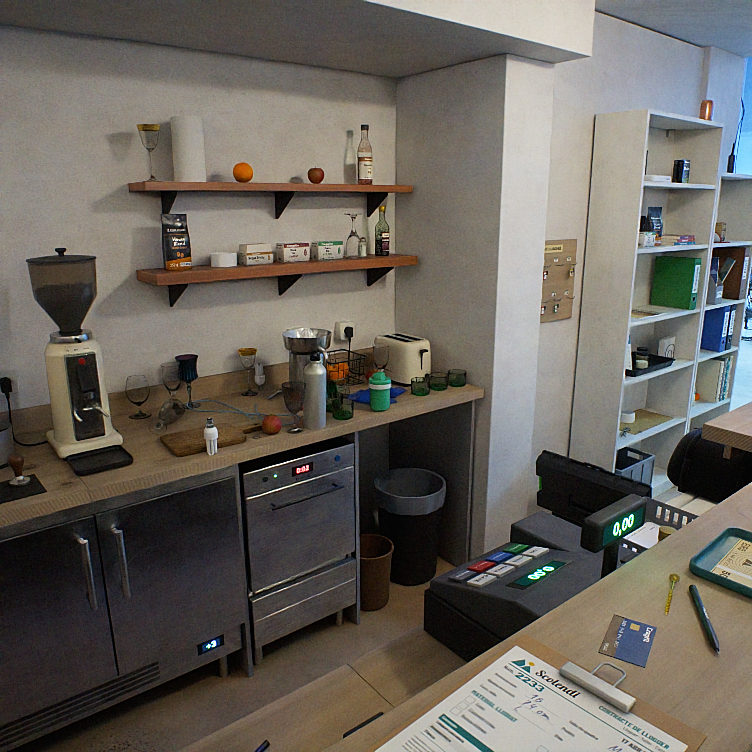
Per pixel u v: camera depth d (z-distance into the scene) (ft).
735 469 5.911
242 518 7.132
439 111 8.788
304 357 8.000
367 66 8.544
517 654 2.444
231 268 7.668
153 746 6.573
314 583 7.869
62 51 6.634
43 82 6.589
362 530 10.882
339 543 7.990
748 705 2.178
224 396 8.571
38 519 5.599
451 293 9.207
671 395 12.426
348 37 7.024
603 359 10.624
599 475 9.104
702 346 12.850
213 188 7.395
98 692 6.471
